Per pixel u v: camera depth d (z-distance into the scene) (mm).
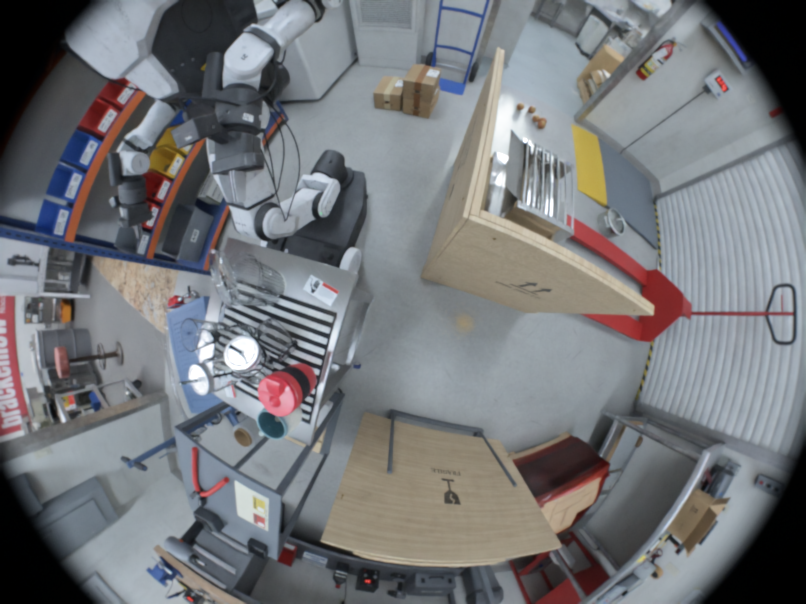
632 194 1099
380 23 749
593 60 816
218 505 305
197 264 1036
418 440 920
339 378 785
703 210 580
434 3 582
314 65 864
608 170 1108
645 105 564
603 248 1039
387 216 1137
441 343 1108
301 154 1162
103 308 1137
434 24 772
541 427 1079
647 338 939
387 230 1134
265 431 339
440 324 1112
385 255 1128
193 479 291
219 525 282
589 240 1041
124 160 186
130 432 655
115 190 440
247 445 518
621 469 849
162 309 1127
